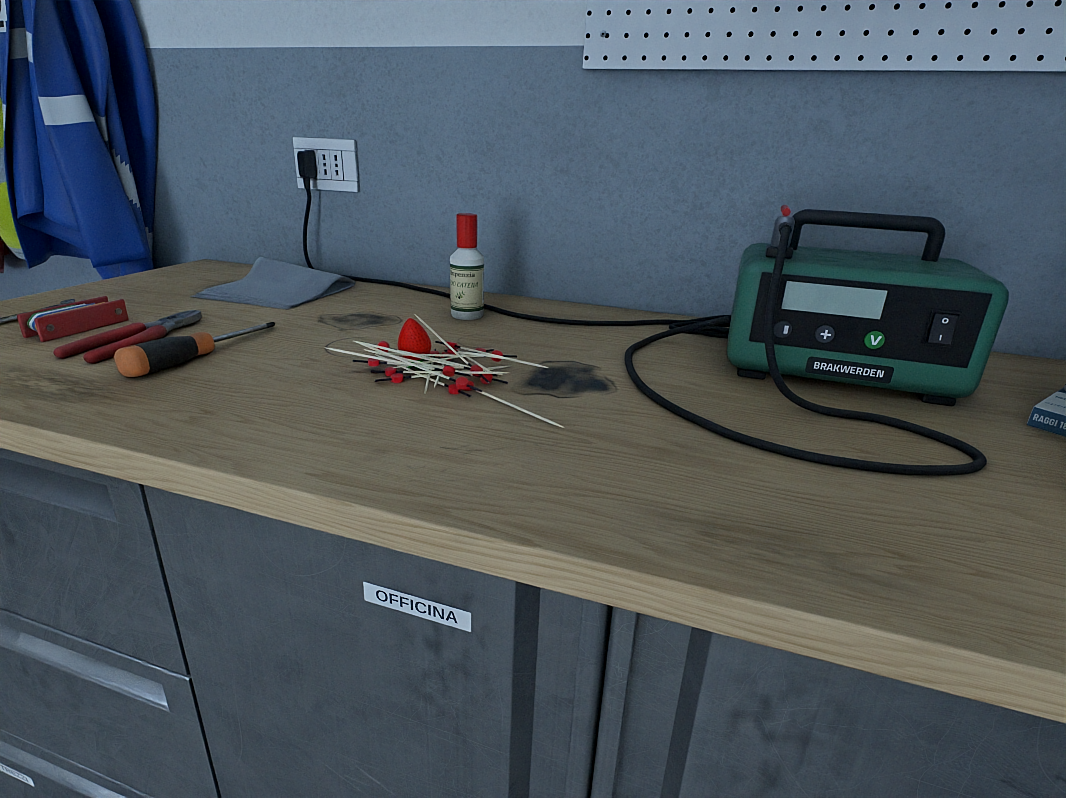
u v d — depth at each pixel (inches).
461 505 16.43
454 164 36.97
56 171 38.62
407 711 20.00
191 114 41.63
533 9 32.47
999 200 29.02
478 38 33.89
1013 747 13.49
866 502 17.30
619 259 35.85
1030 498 17.82
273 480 17.25
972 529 16.25
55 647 27.60
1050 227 28.77
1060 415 21.78
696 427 21.47
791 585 13.91
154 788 28.17
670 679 17.04
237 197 42.90
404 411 21.83
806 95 29.96
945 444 20.93
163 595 22.12
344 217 40.73
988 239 29.72
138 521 20.98
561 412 22.23
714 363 27.80
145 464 18.45
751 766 16.12
